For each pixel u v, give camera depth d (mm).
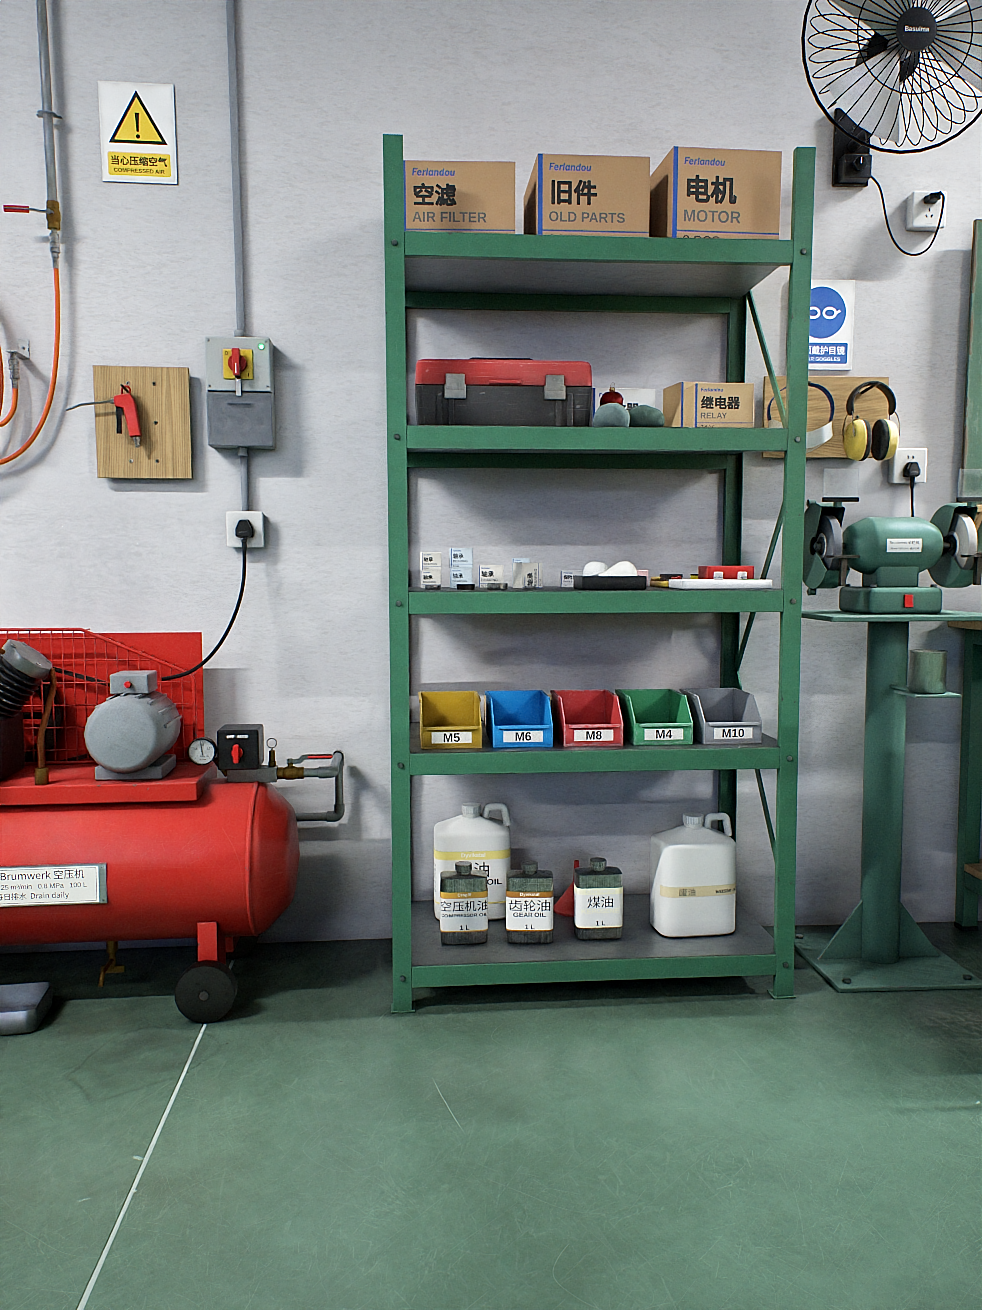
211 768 2386
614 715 2354
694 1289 1397
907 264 2642
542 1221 1536
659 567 2655
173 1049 2078
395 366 2118
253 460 2543
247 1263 1450
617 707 2320
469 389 2216
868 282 2637
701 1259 1455
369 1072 1978
